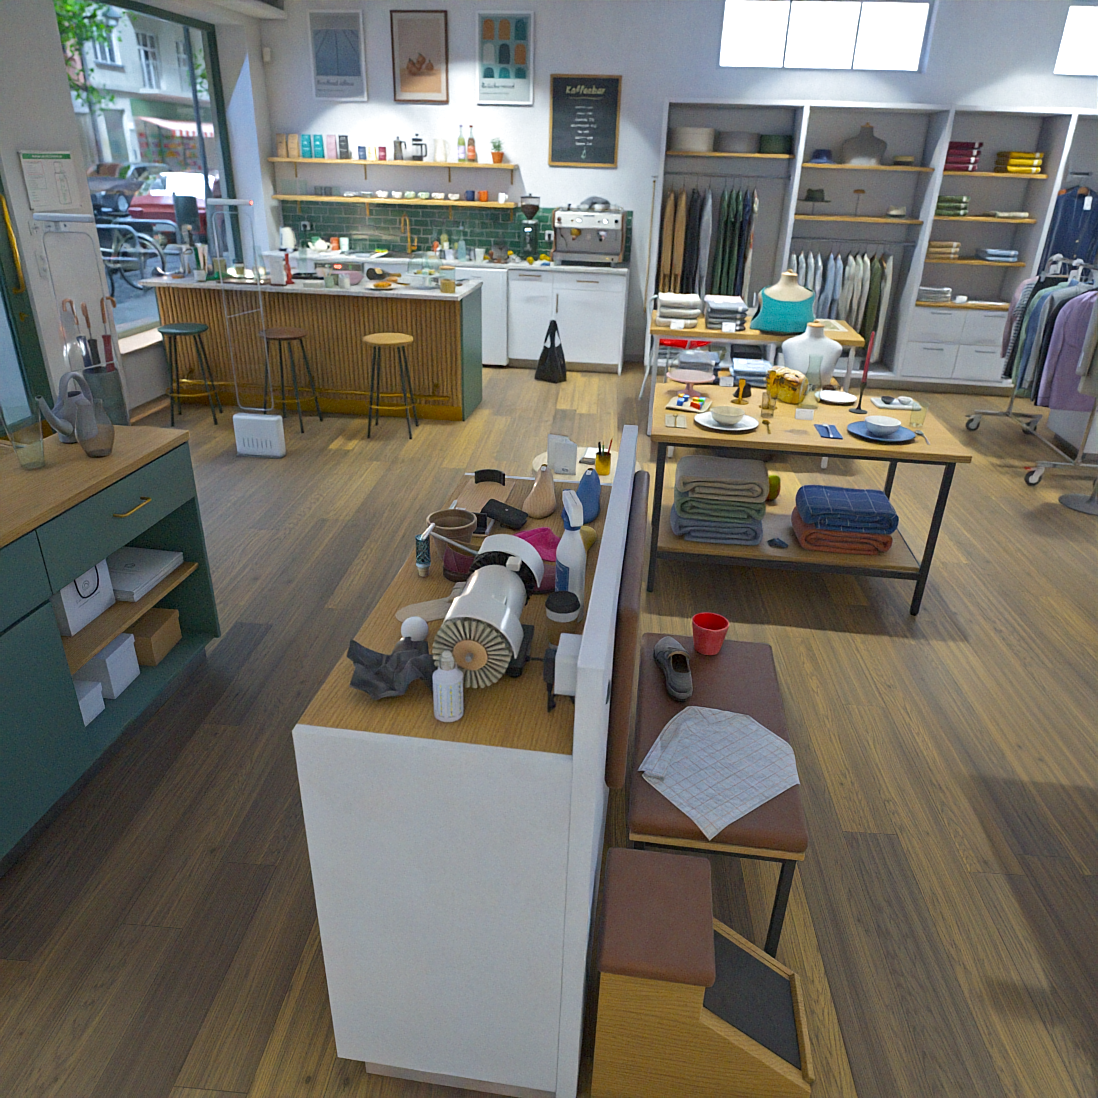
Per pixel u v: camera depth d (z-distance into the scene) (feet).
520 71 22.953
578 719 4.055
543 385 22.997
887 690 10.029
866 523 11.624
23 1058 5.681
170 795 8.064
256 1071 5.658
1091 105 21.489
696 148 22.094
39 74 15.481
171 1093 5.505
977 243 23.207
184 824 7.723
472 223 24.910
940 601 12.137
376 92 23.752
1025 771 8.732
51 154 15.898
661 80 22.635
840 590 12.367
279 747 8.764
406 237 25.355
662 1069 5.317
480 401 21.253
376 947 4.995
